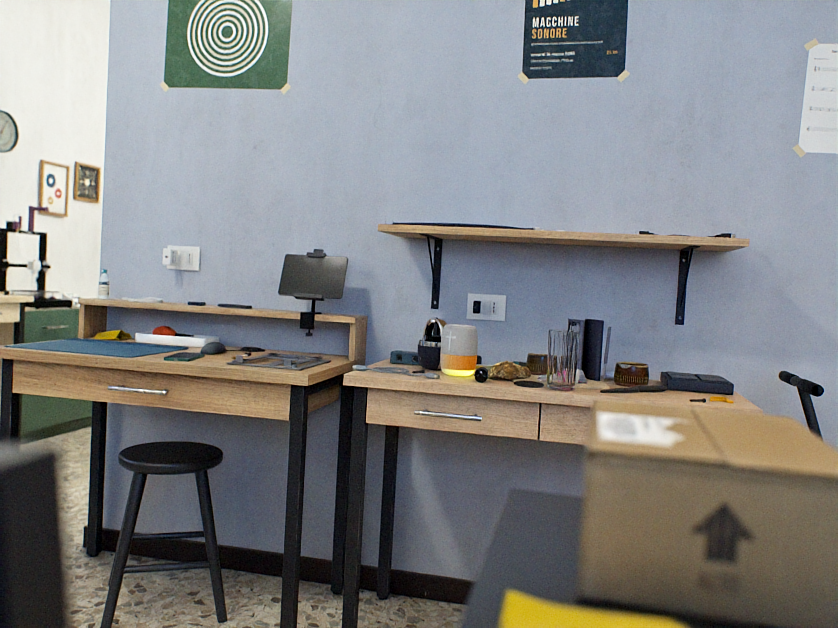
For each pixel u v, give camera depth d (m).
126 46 2.531
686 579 0.525
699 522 0.522
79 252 4.898
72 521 2.857
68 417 4.221
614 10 2.182
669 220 2.165
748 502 0.513
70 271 4.824
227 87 2.454
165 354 2.134
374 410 1.939
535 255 2.251
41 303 3.981
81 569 2.419
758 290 2.117
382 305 2.358
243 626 2.094
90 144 4.937
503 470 2.288
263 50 2.423
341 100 2.371
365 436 1.959
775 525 0.509
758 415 0.737
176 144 2.500
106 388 2.033
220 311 2.323
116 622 2.076
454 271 2.306
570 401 1.800
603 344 2.214
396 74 2.330
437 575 2.341
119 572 2.037
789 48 2.084
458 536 2.324
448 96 2.296
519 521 0.714
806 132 2.079
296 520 1.921
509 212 2.264
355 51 2.357
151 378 2.003
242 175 2.451
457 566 2.327
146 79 2.518
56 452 0.301
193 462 2.094
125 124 2.539
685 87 2.146
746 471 0.517
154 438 2.545
